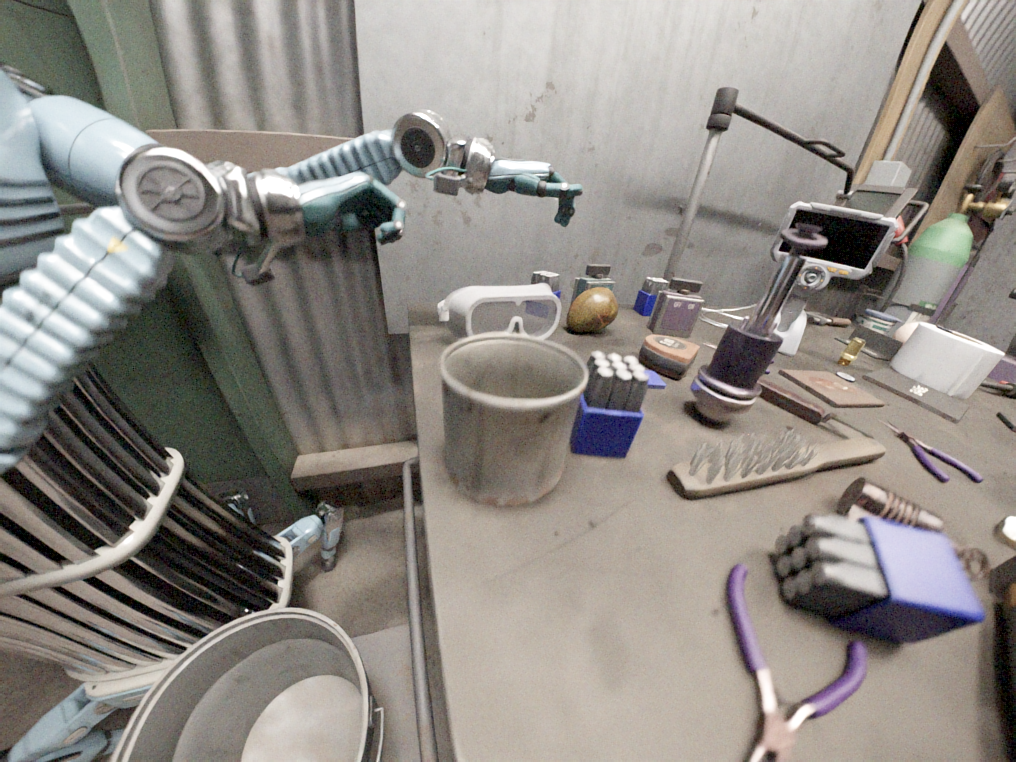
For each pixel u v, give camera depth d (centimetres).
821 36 57.3
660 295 53.1
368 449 94.0
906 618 11.4
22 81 23.6
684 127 61.5
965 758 8.7
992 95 85.4
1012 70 96.8
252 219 21.6
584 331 49.6
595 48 48.7
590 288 53.2
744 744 10.1
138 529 34.1
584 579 16.0
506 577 15.7
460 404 16.4
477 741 10.1
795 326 51.5
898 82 69.9
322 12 42.6
